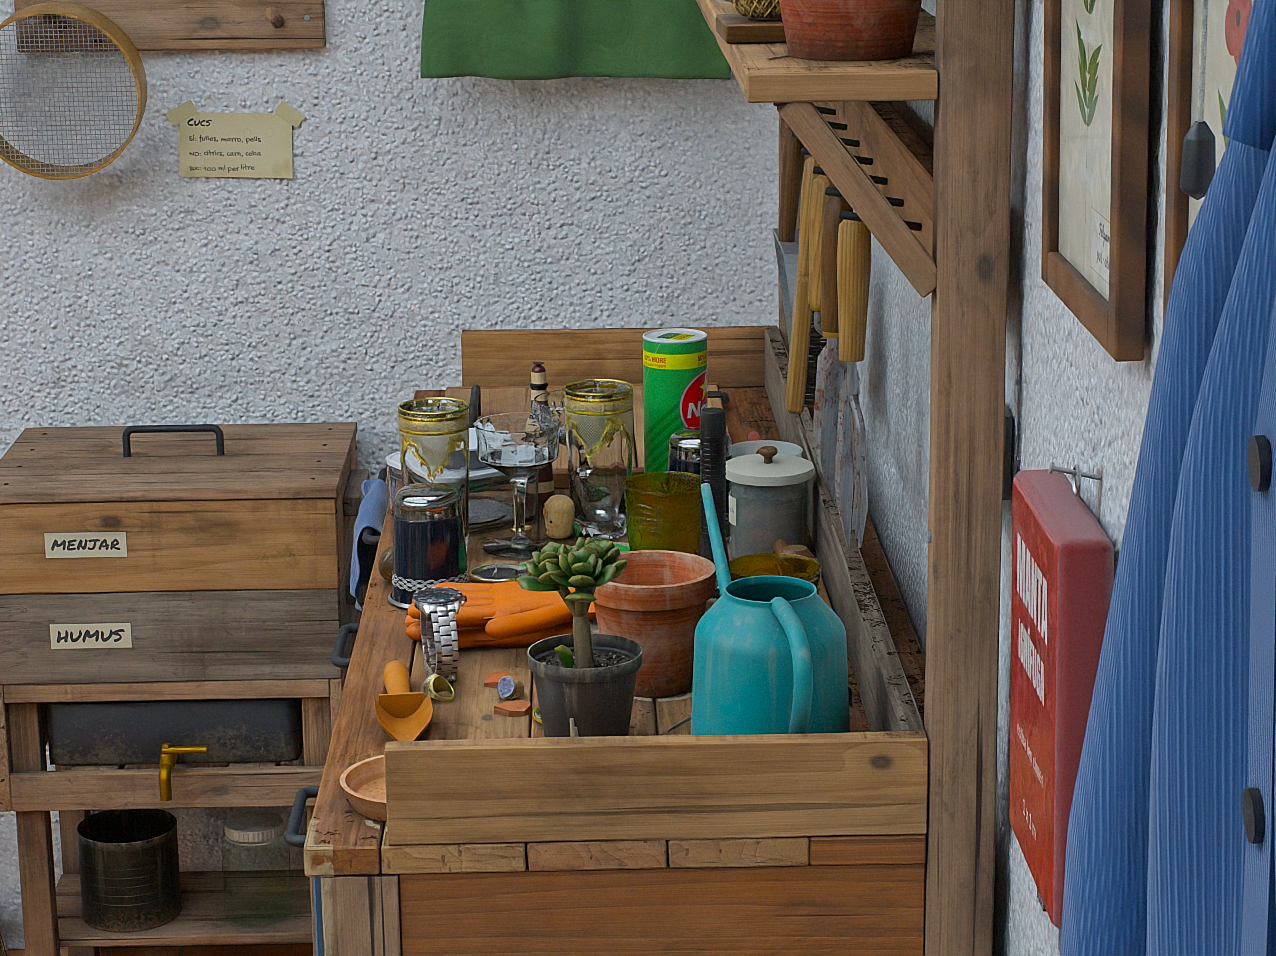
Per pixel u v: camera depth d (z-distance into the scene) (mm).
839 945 2022
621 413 2728
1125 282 1469
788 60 1930
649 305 3726
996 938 2084
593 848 1994
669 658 2281
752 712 2043
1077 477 1633
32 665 3455
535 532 2787
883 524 2813
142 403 3743
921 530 2506
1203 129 1039
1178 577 812
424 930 2010
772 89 1858
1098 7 1531
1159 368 859
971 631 1959
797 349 2562
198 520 3413
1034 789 1672
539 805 1984
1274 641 749
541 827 1988
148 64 3628
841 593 2440
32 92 3541
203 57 3627
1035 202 1857
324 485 3412
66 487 3416
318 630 3453
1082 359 1691
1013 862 1998
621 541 2752
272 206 3679
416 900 2004
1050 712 1604
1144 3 1432
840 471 2348
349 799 2052
